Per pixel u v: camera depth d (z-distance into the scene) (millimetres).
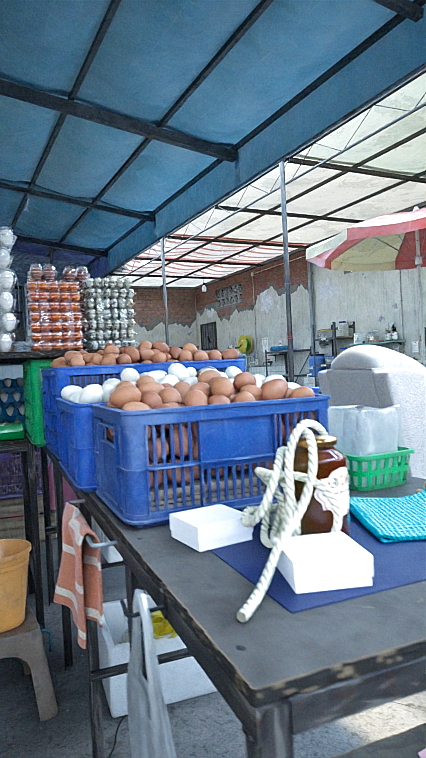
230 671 467
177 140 4589
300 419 994
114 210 6516
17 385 2350
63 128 4735
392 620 530
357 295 8219
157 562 723
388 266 5660
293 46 3285
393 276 7553
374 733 1521
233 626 534
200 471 913
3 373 3762
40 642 1687
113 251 8368
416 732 1072
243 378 1075
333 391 3093
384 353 2632
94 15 3268
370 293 7971
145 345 1797
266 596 599
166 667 1696
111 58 3655
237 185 4903
